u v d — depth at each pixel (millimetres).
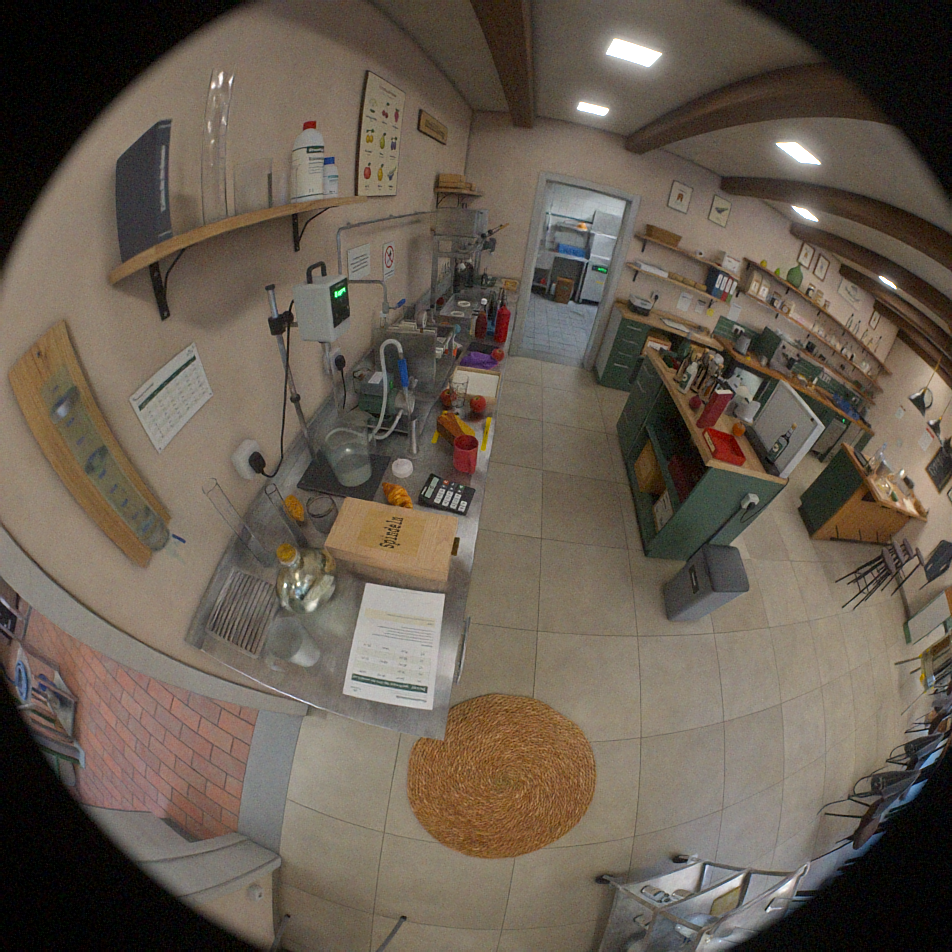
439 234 1494
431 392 1300
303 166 469
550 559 1912
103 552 285
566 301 5477
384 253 1337
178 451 503
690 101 688
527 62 631
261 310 685
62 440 177
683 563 1971
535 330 4313
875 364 2399
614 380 3306
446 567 784
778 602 1759
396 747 1094
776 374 2625
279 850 507
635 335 2897
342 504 939
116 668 766
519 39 430
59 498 179
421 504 981
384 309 1048
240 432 725
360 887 479
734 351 2717
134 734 555
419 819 843
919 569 1429
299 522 870
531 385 3235
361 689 595
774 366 2615
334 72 366
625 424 2550
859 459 1780
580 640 1575
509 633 1574
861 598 1723
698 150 1380
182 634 492
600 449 2679
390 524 846
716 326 2947
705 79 419
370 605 743
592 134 1774
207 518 622
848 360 2384
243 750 857
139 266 203
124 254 192
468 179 2263
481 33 467
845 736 813
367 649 664
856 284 1682
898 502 1476
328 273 954
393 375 1136
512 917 429
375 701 583
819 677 1269
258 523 834
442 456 1131
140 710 694
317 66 294
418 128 1065
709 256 2412
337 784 895
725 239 2220
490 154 2056
